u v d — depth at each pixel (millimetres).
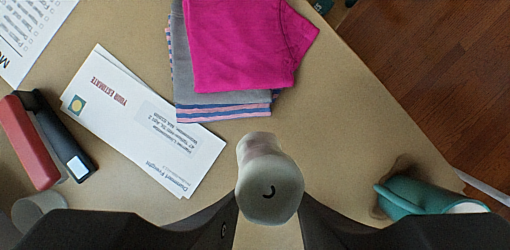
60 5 259
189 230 60
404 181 255
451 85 1004
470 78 1001
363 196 286
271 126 277
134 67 269
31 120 245
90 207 286
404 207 200
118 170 281
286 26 254
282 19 251
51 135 269
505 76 1001
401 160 282
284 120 276
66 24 263
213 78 240
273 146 154
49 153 242
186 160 276
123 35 265
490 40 984
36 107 256
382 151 281
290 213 114
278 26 249
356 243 53
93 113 270
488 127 1025
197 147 275
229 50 242
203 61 241
